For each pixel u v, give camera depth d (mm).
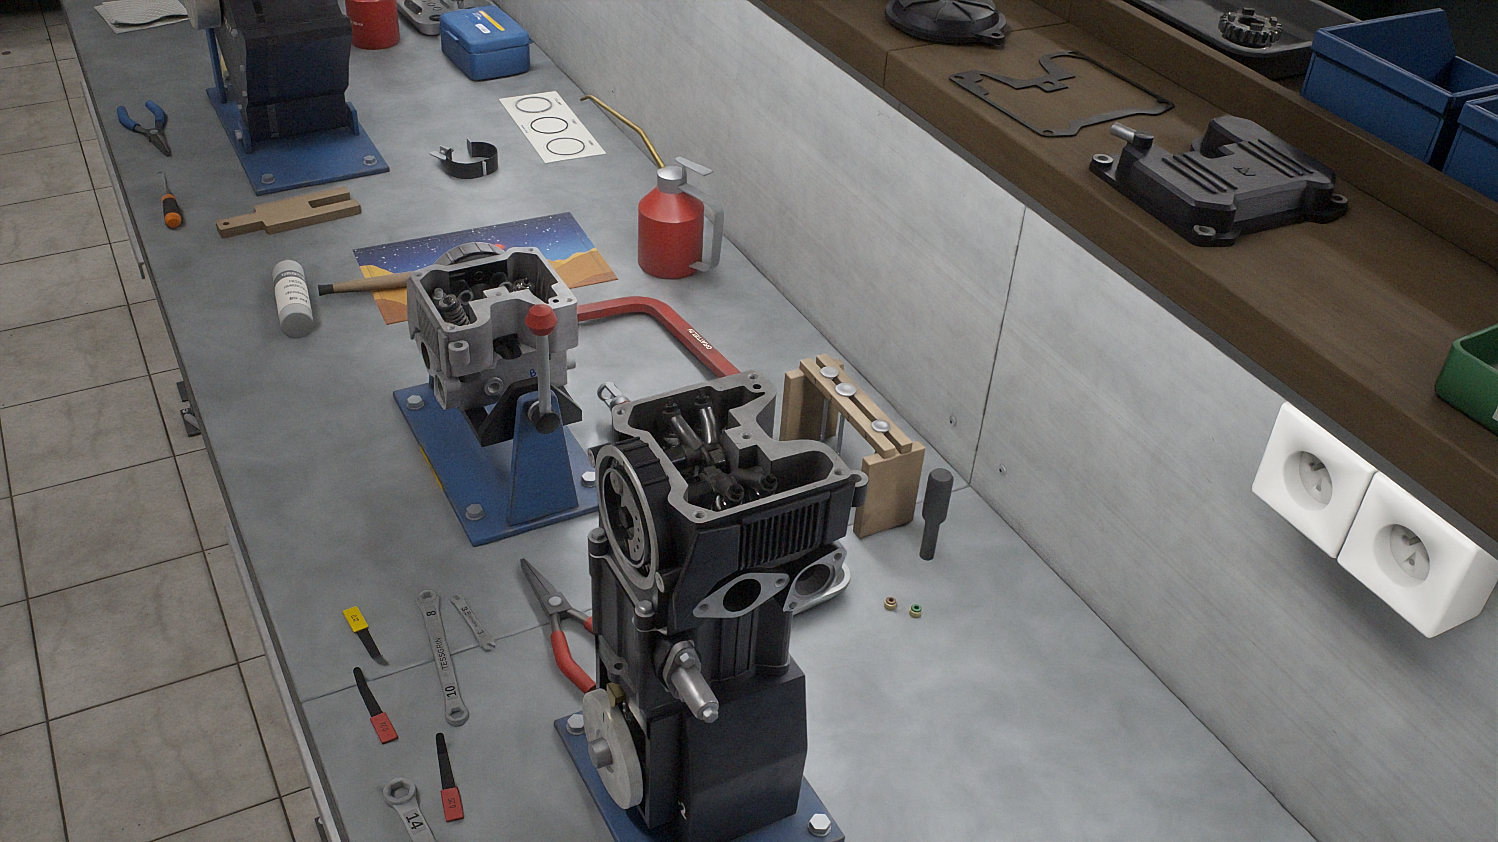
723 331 1497
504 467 1282
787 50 1410
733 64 1526
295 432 1319
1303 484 882
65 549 2442
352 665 1089
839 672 1112
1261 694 1017
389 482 1268
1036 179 853
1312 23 1017
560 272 1574
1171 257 764
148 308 3066
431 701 1064
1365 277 748
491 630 1128
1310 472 874
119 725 2138
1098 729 1078
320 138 1796
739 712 896
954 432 1309
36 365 2875
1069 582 1202
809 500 793
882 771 1034
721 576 794
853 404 1238
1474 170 783
